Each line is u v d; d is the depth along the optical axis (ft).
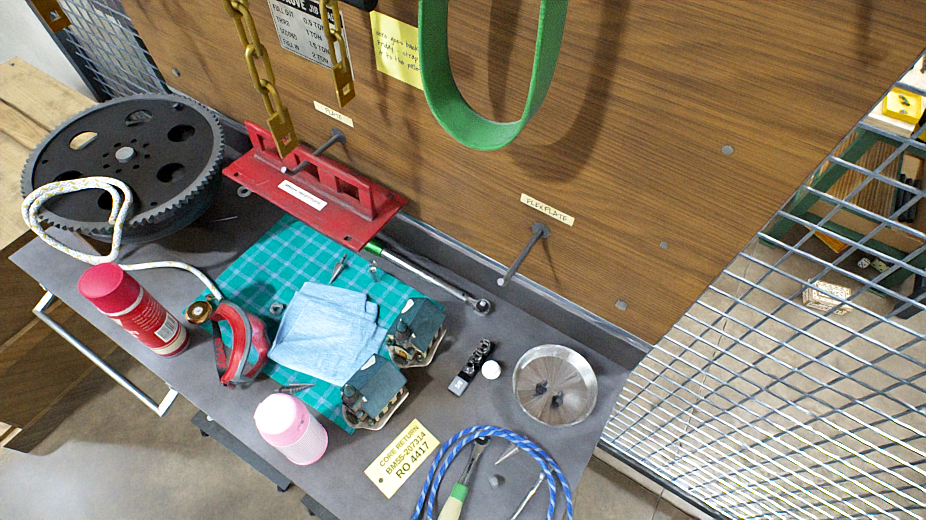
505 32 1.785
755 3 1.299
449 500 2.564
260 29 2.602
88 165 3.002
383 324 3.160
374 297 3.258
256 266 3.372
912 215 6.373
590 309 2.782
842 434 2.967
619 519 5.088
